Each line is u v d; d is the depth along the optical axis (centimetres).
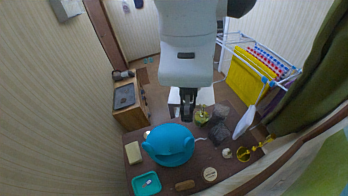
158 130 37.9
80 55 67.1
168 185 42.2
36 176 18.2
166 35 13.1
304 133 23.8
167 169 46.8
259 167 28.3
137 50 251.9
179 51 13.0
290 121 29.8
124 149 54.7
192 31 11.5
